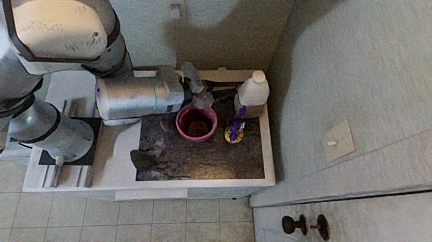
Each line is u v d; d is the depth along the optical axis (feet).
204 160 2.915
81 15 0.853
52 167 2.743
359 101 1.512
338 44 1.745
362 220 1.527
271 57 3.540
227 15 2.773
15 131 1.973
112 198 4.497
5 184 5.495
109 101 1.692
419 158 1.026
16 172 5.593
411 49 1.127
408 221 1.176
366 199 1.484
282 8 2.700
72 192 3.143
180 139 3.006
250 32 3.040
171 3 2.583
